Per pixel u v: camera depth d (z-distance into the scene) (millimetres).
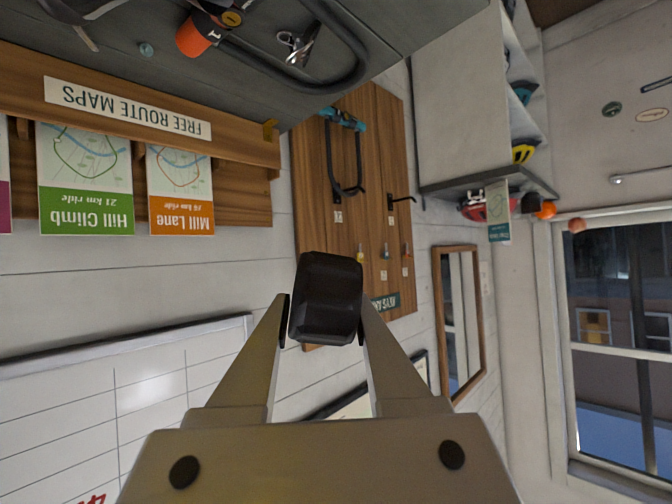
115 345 428
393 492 63
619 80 1389
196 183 498
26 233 383
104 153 413
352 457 68
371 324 138
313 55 390
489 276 1756
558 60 1550
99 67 385
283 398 657
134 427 442
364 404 831
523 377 1718
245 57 358
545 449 1652
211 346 532
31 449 365
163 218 459
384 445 70
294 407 674
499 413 1736
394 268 975
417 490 63
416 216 1147
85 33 320
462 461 66
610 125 1417
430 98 1104
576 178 1514
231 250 586
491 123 956
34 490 365
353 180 847
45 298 392
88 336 421
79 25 303
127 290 458
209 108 495
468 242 1536
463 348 1374
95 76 386
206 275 547
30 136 372
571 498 1576
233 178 569
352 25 344
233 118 526
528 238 1675
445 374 1190
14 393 358
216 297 558
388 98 1011
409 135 1145
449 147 1058
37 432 370
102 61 374
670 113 1280
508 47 1159
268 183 626
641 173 1298
